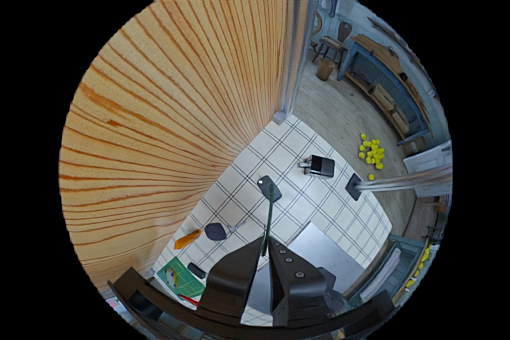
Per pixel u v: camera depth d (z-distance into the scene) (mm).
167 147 120
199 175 231
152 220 171
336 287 227
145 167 105
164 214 201
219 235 290
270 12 52
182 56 57
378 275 506
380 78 720
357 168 951
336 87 1100
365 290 492
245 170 322
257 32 78
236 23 55
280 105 290
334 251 256
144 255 198
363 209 273
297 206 297
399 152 894
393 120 786
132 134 69
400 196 815
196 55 66
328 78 1129
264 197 308
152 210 158
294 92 225
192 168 195
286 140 324
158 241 239
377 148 898
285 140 324
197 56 67
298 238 274
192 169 197
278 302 51
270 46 109
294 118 332
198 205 319
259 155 324
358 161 959
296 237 276
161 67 51
